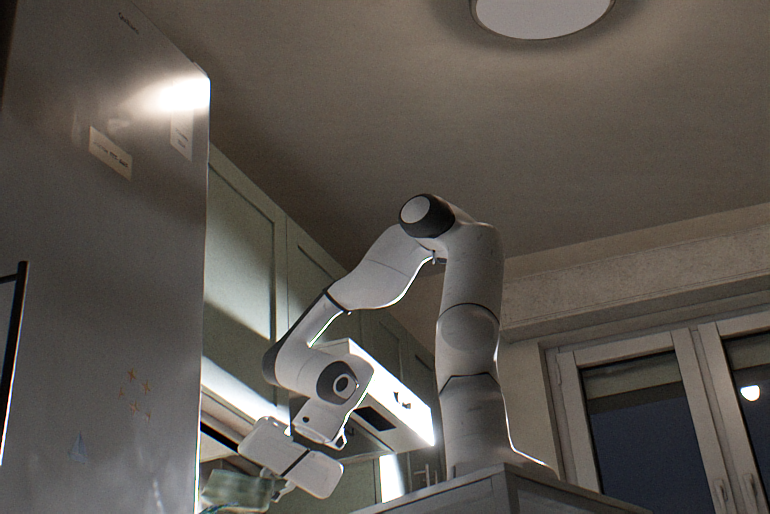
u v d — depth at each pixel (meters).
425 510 2.178
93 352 1.860
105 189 2.033
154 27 2.391
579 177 4.479
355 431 3.629
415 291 4.899
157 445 1.947
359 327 4.003
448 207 2.757
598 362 4.620
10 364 1.597
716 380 4.464
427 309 4.839
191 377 2.106
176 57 2.439
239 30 3.606
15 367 1.682
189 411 2.067
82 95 2.060
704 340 4.563
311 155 4.161
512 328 4.571
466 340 2.467
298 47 3.700
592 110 4.150
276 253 3.546
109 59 2.184
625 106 4.154
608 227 4.795
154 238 2.133
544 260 4.851
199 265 2.255
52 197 1.885
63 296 1.832
